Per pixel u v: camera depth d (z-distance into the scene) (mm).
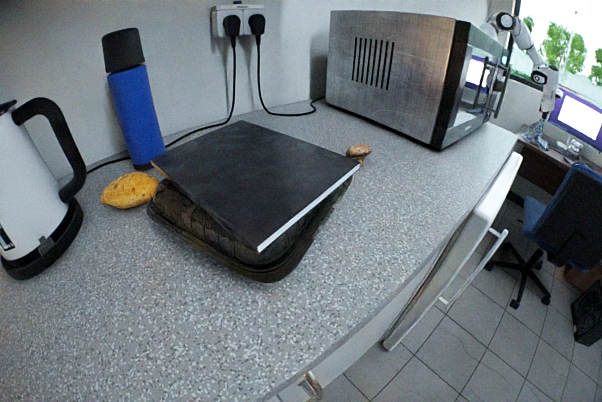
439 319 1044
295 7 563
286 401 393
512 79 1534
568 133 1144
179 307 207
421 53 416
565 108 1106
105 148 446
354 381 832
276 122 594
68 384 113
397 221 318
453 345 924
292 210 216
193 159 284
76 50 295
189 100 536
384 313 454
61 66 288
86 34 293
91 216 297
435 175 419
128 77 299
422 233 300
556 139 1338
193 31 447
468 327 988
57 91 306
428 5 881
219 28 446
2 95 208
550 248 830
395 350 936
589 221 604
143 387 138
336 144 499
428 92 444
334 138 523
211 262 255
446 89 410
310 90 762
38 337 134
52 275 201
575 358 678
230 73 567
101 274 221
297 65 680
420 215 329
